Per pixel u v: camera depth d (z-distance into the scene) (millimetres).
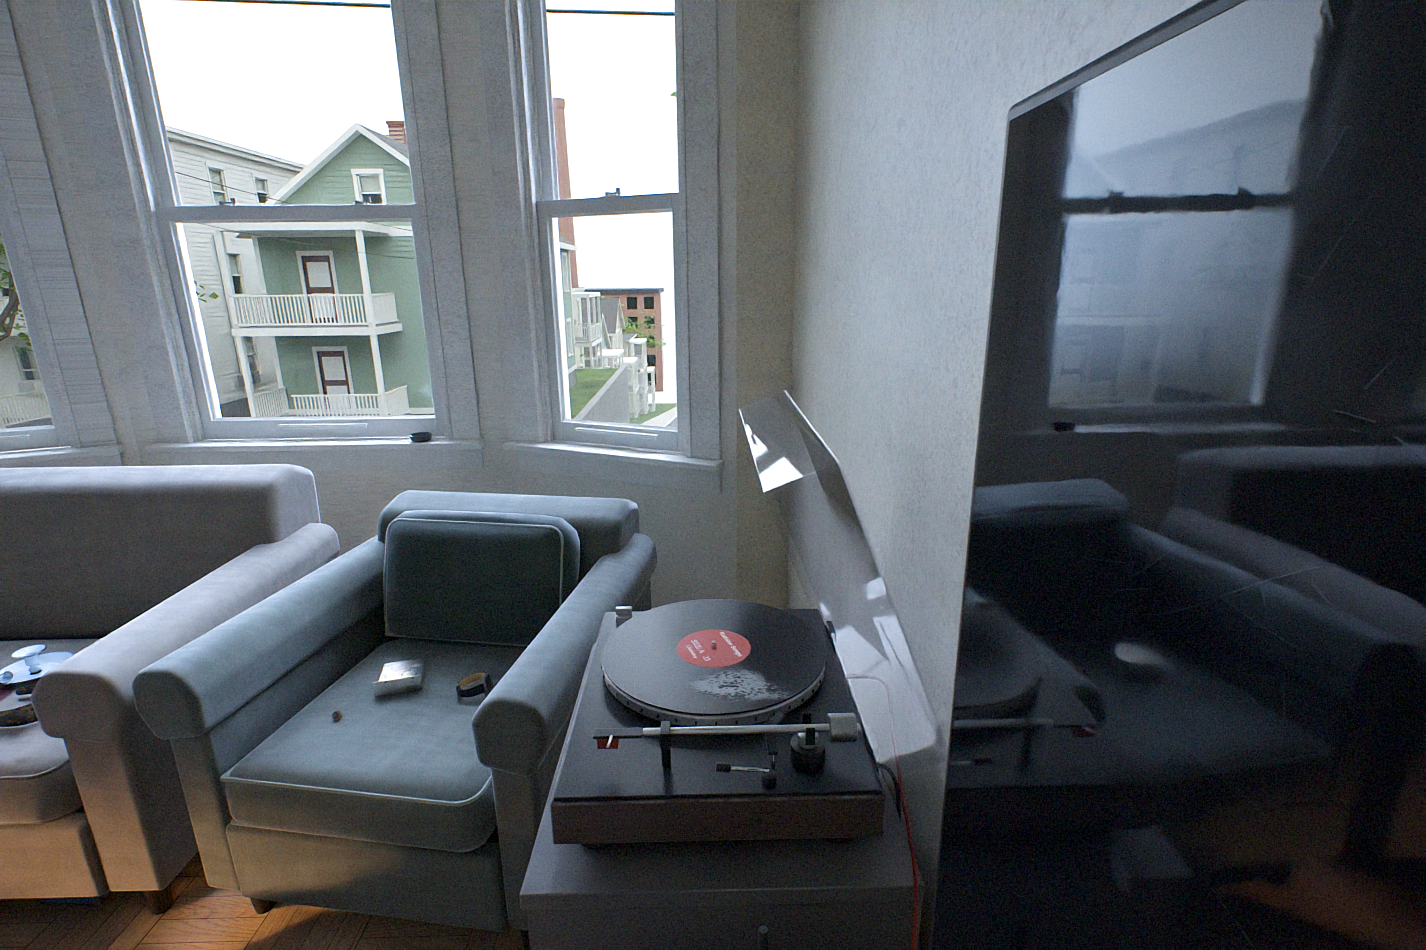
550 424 2487
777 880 706
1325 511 169
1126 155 245
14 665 1689
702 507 2310
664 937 715
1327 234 167
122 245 2339
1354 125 160
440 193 2315
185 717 1316
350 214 2370
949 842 438
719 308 2100
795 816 720
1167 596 227
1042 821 315
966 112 721
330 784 1324
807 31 1750
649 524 2413
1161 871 233
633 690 852
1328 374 167
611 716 843
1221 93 200
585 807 711
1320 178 169
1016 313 333
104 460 2500
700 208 2033
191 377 2505
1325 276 168
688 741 796
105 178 2281
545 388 2447
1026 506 326
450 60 2226
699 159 1997
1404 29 148
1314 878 174
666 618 1031
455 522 1782
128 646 1395
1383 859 156
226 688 1377
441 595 1741
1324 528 169
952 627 782
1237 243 195
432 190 2312
